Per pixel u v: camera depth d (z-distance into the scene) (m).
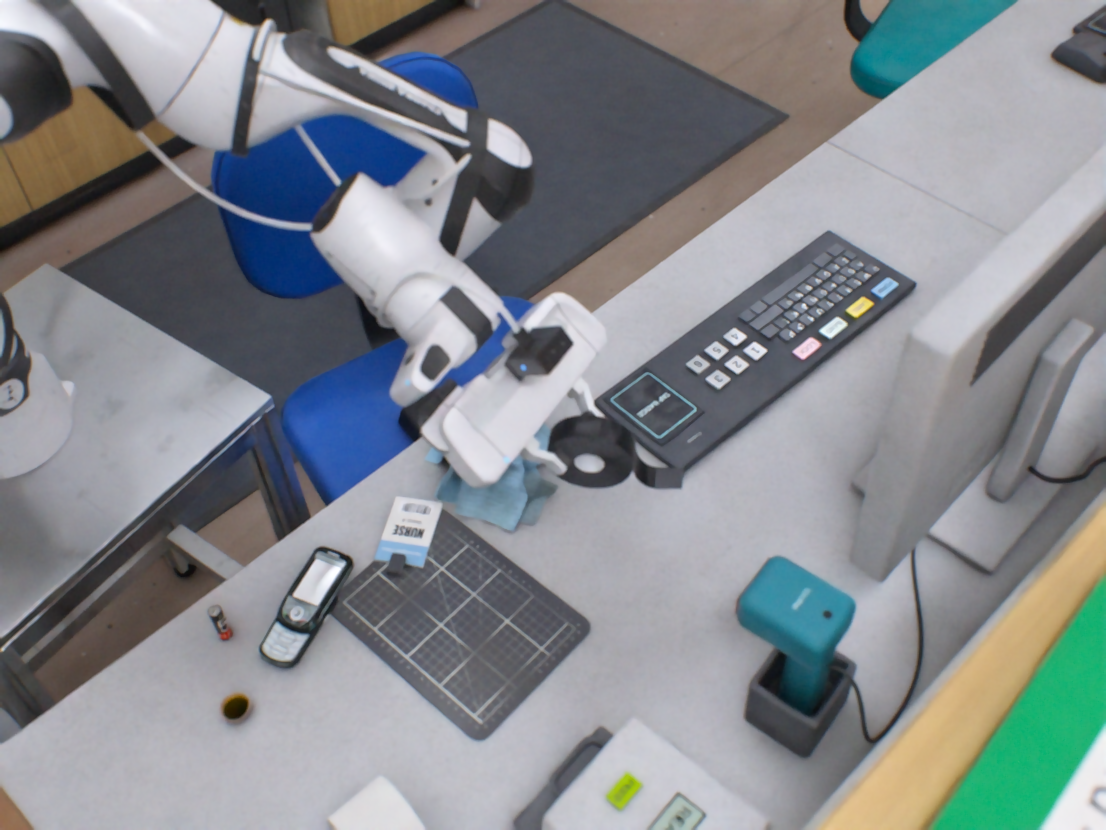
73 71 0.973
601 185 2.888
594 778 1.005
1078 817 0.727
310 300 2.663
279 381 2.502
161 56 0.959
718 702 1.179
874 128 1.786
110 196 2.949
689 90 3.135
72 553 1.337
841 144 1.763
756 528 1.315
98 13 0.939
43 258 2.804
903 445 1.016
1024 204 1.656
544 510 1.343
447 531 1.326
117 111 1.029
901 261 1.590
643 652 1.219
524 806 1.117
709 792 0.992
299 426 1.753
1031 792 0.738
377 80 1.021
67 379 1.517
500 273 2.695
